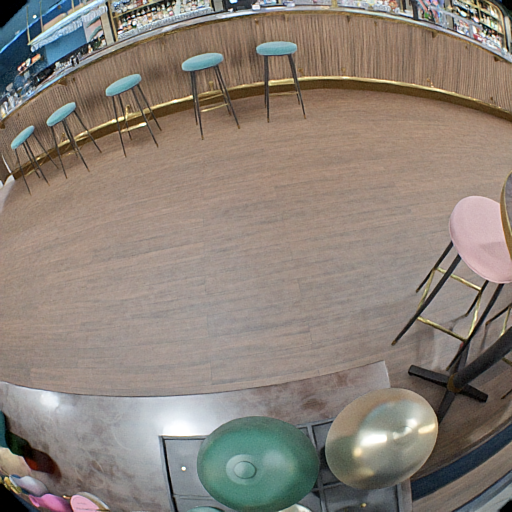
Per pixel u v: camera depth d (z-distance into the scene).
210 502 0.346
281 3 3.609
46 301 1.769
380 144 2.349
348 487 0.343
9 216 2.586
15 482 0.208
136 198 2.270
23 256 2.102
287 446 0.205
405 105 2.807
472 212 0.836
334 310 1.535
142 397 0.487
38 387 1.361
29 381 1.382
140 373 1.427
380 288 1.573
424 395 1.186
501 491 0.287
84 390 1.366
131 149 2.785
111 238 2.041
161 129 2.905
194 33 2.408
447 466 0.797
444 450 0.973
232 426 0.233
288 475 0.185
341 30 2.479
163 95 2.944
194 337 1.531
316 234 1.841
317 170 2.199
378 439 0.188
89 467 0.384
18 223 2.439
